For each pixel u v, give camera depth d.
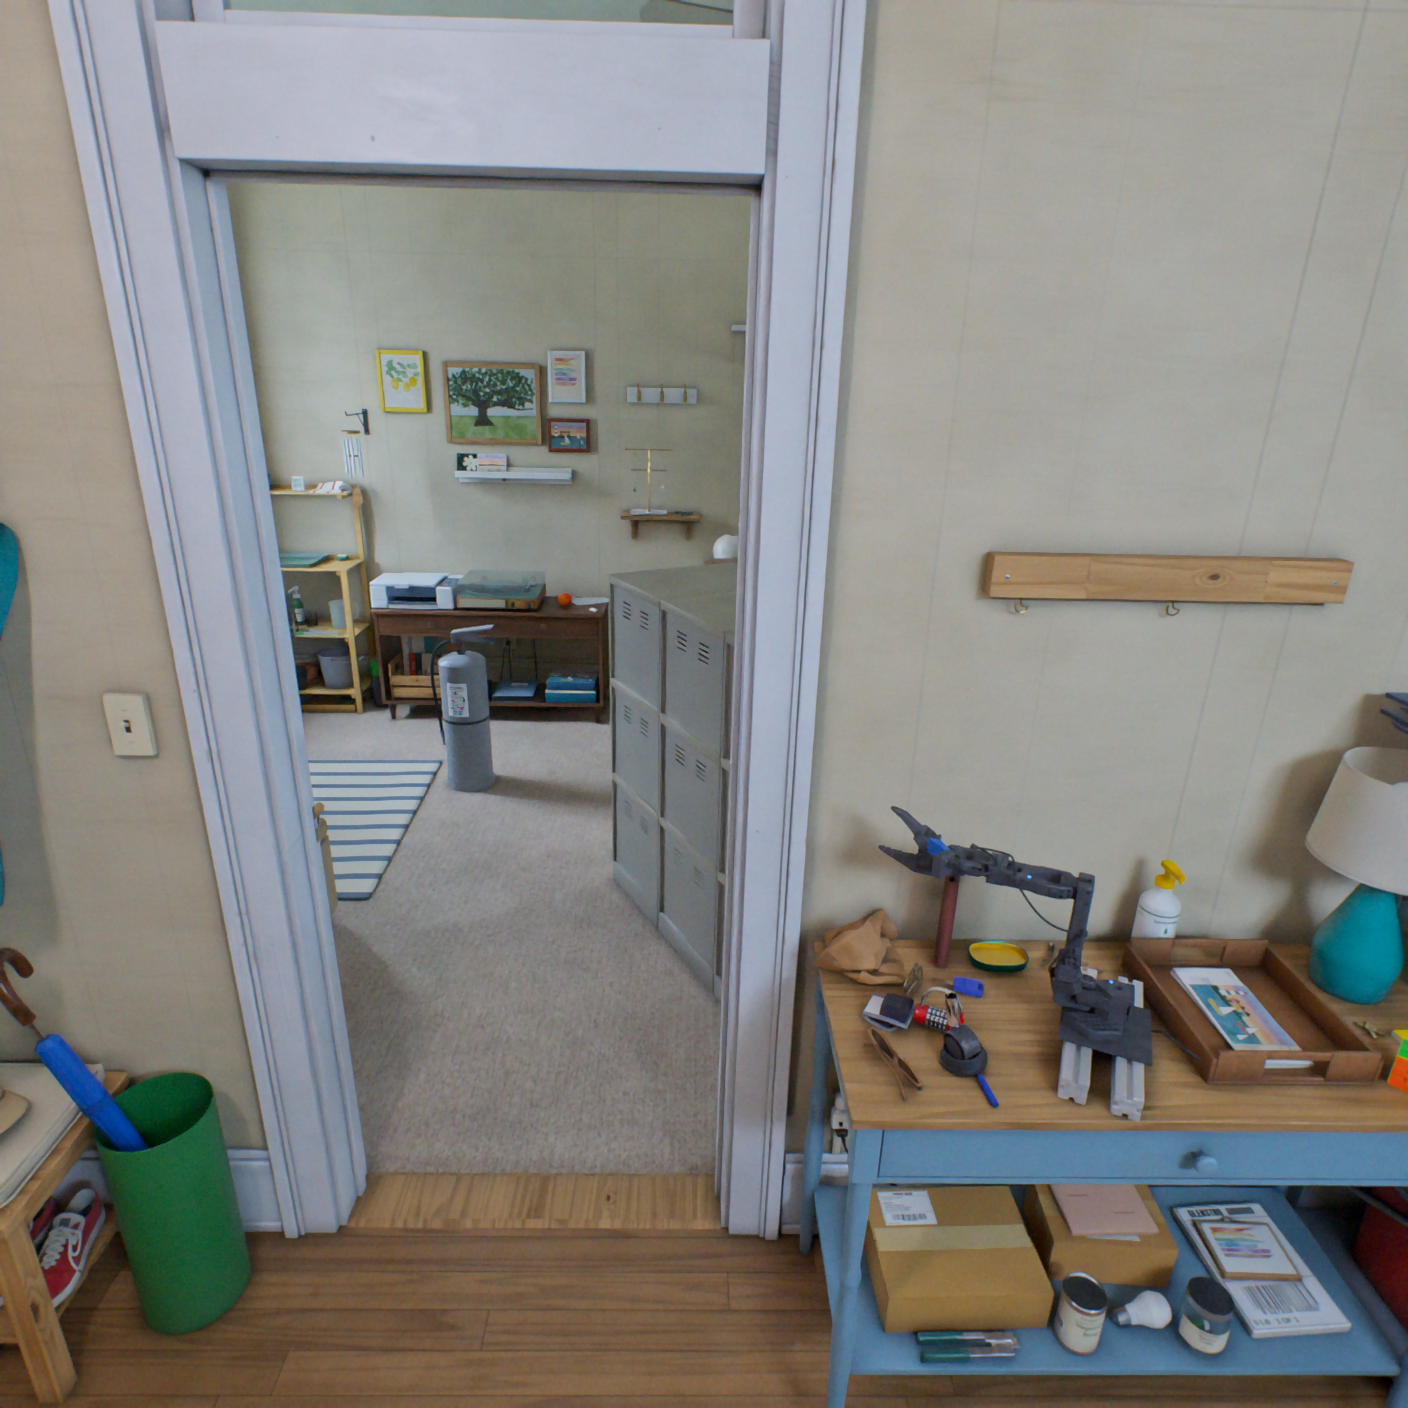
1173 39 1.264
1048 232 1.347
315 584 5.024
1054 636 1.570
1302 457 1.468
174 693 1.585
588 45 1.247
